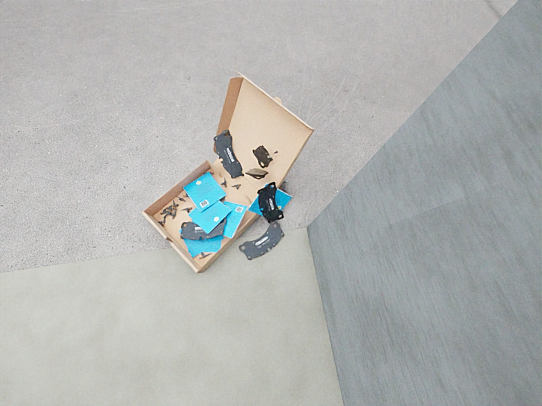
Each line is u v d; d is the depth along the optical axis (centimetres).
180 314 71.2
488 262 17.3
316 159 94.9
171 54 111.3
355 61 117.7
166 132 95.1
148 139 93.4
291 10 129.5
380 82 113.3
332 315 64.2
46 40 109.5
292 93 107.2
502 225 16.0
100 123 94.7
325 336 71.5
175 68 108.2
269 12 127.6
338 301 56.8
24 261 74.1
